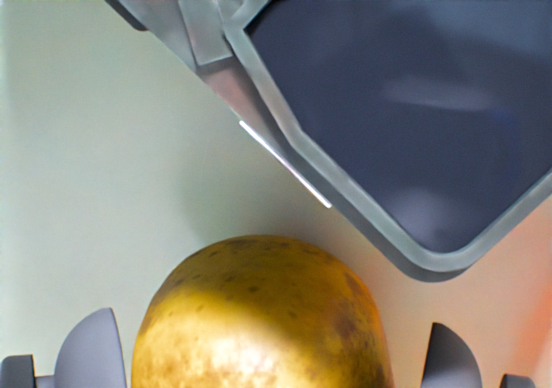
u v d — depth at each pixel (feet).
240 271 0.440
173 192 0.583
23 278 0.631
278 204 0.577
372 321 0.463
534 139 0.261
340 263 0.497
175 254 0.603
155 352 0.415
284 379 0.391
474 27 0.253
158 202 0.588
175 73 0.547
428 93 0.264
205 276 0.446
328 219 0.576
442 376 0.374
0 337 0.660
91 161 0.582
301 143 0.274
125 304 0.627
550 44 0.250
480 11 0.251
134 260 0.610
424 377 0.372
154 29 0.277
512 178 0.267
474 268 0.577
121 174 0.583
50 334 0.650
